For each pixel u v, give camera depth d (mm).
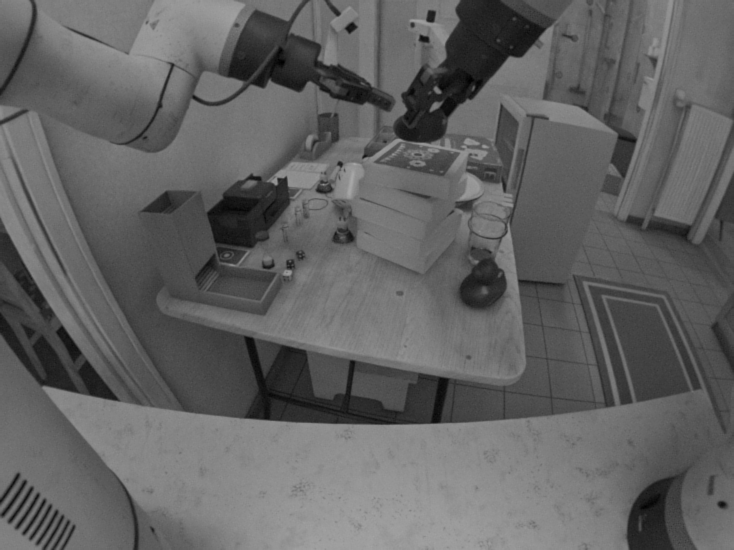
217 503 355
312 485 380
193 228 578
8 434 81
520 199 1524
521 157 1407
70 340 1472
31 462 87
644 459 365
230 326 600
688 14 1330
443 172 609
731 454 197
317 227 836
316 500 366
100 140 479
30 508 78
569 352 1434
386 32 2043
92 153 470
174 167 677
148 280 658
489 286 605
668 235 2221
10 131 312
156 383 694
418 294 655
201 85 693
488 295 600
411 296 651
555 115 1368
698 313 1565
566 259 1677
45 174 384
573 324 1563
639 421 412
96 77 265
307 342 570
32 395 104
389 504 362
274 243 787
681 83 1621
